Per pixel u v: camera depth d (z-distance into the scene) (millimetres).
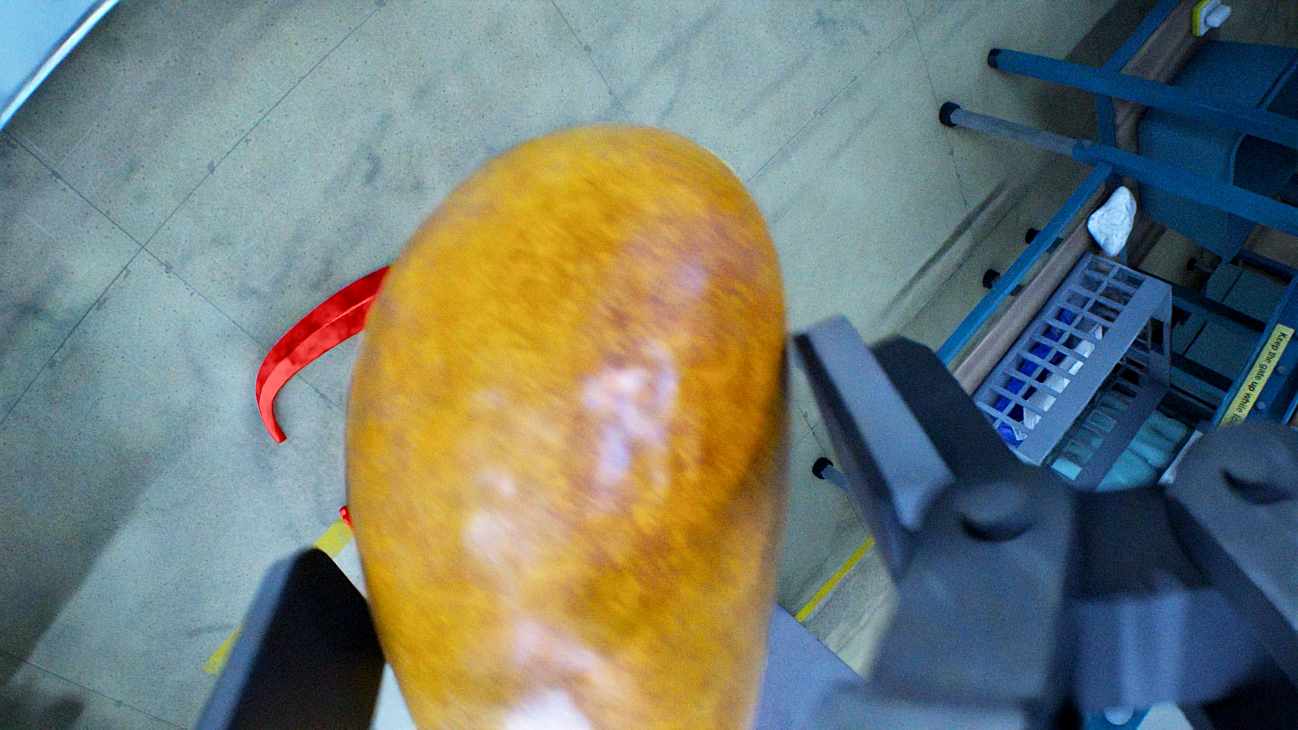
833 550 2038
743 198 92
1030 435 1171
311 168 946
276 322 1027
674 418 84
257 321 1012
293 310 1031
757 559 97
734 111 1216
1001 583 52
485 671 92
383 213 1027
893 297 1655
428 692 99
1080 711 60
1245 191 1014
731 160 1264
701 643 93
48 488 964
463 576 88
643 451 84
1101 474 1349
